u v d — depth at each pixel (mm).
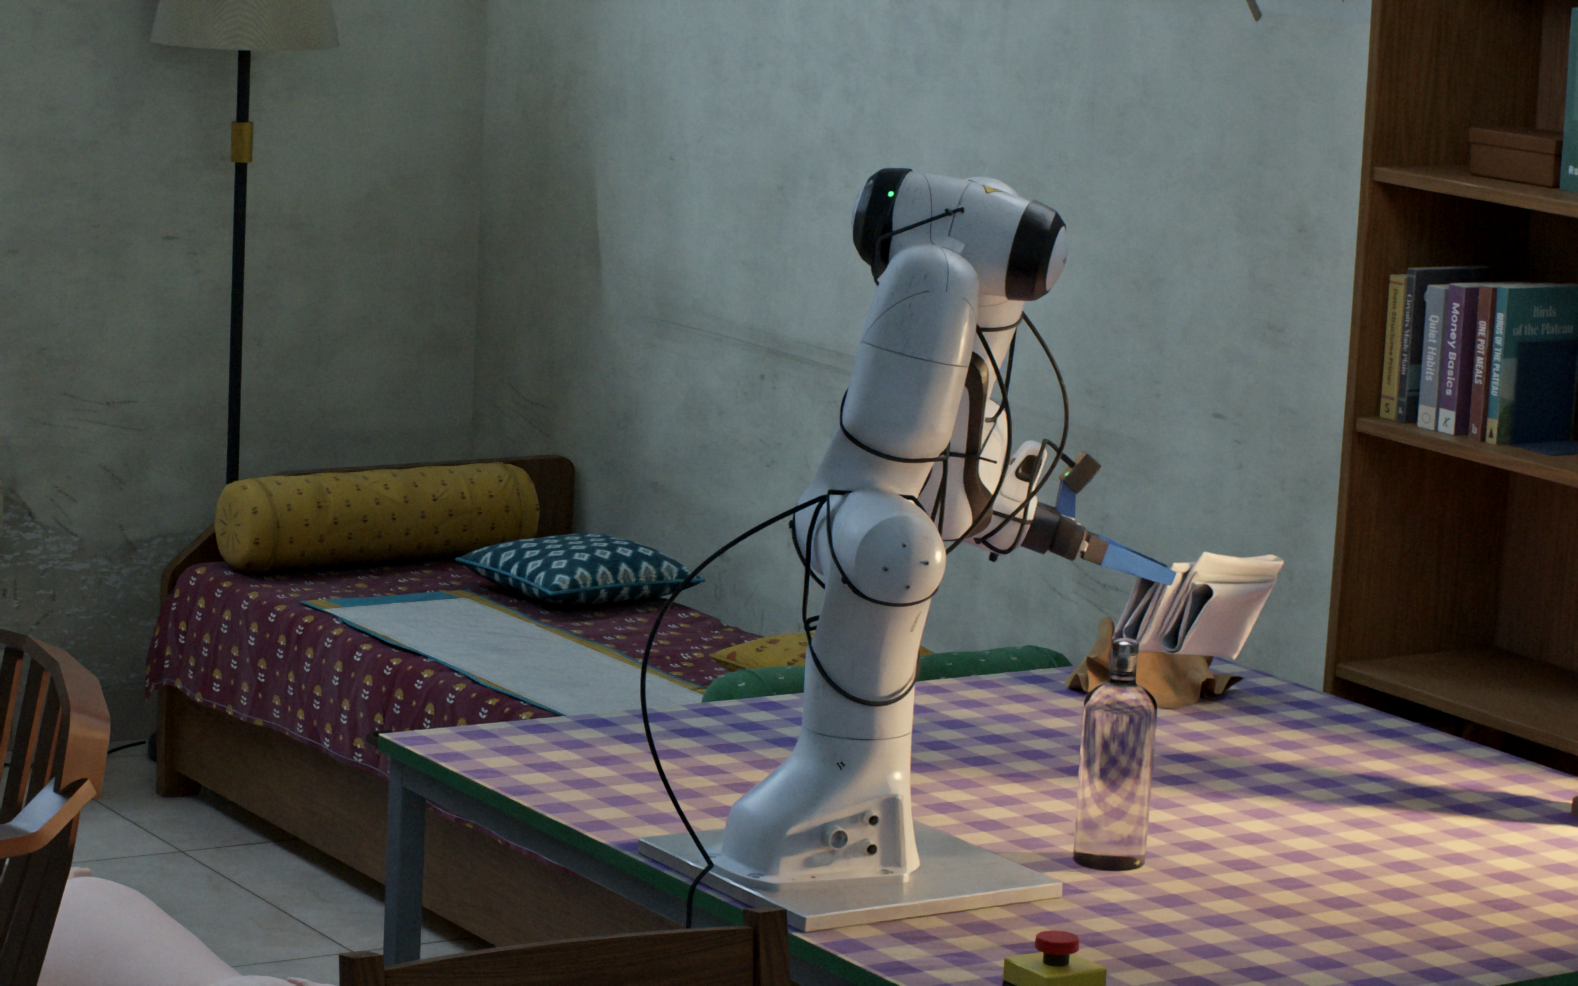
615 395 7280
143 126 7301
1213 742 4792
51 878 4533
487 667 6295
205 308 7430
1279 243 5677
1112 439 6043
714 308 6976
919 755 4687
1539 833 4422
